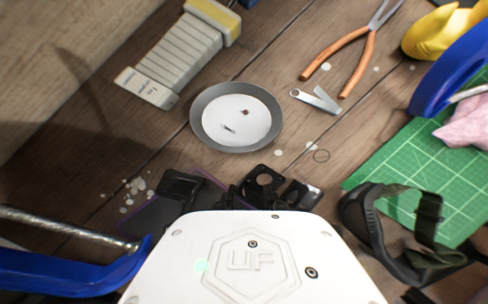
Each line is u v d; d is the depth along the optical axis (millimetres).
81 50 159
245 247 73
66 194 197
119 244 173
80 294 180
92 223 202
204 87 192
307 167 207
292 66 195
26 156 191
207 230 85
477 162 212
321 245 74
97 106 189
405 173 209
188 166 201
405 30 197
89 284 176
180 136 197
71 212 199
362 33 188
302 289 53
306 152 205
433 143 207
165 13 183
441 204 173
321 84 198
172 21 184
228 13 162
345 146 206
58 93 174
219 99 191
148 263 66
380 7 183
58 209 198
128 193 200
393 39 197
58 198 197
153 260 68
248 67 193
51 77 158
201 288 54
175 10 183
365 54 188
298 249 71
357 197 185
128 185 197
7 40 120
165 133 195
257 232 82
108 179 197
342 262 65
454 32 156
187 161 200
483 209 219
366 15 193
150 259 68
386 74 207
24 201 196
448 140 185
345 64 197
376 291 55
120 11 158
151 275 60
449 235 220
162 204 197
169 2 182
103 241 167
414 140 205
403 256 215
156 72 166
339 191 212
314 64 184
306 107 200
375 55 198
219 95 188
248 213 100
